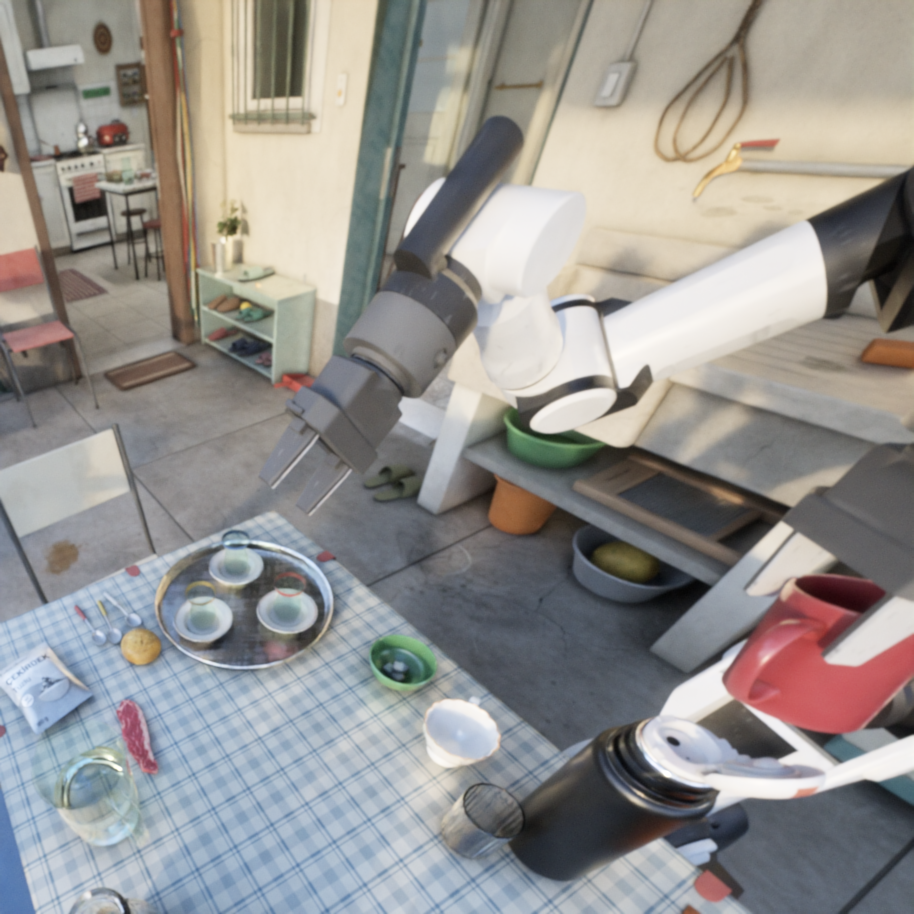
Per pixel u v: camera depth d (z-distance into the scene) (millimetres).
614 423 1428
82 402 3370
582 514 1673
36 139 5900
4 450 3022
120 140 5859
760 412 1194
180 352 3792
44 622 976
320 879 625
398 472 2372
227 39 2793
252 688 825
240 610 942
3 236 2928
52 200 5897
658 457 1800
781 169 1298
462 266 387
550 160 1744
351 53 2210
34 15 5188
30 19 5285
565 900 584
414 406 2875
